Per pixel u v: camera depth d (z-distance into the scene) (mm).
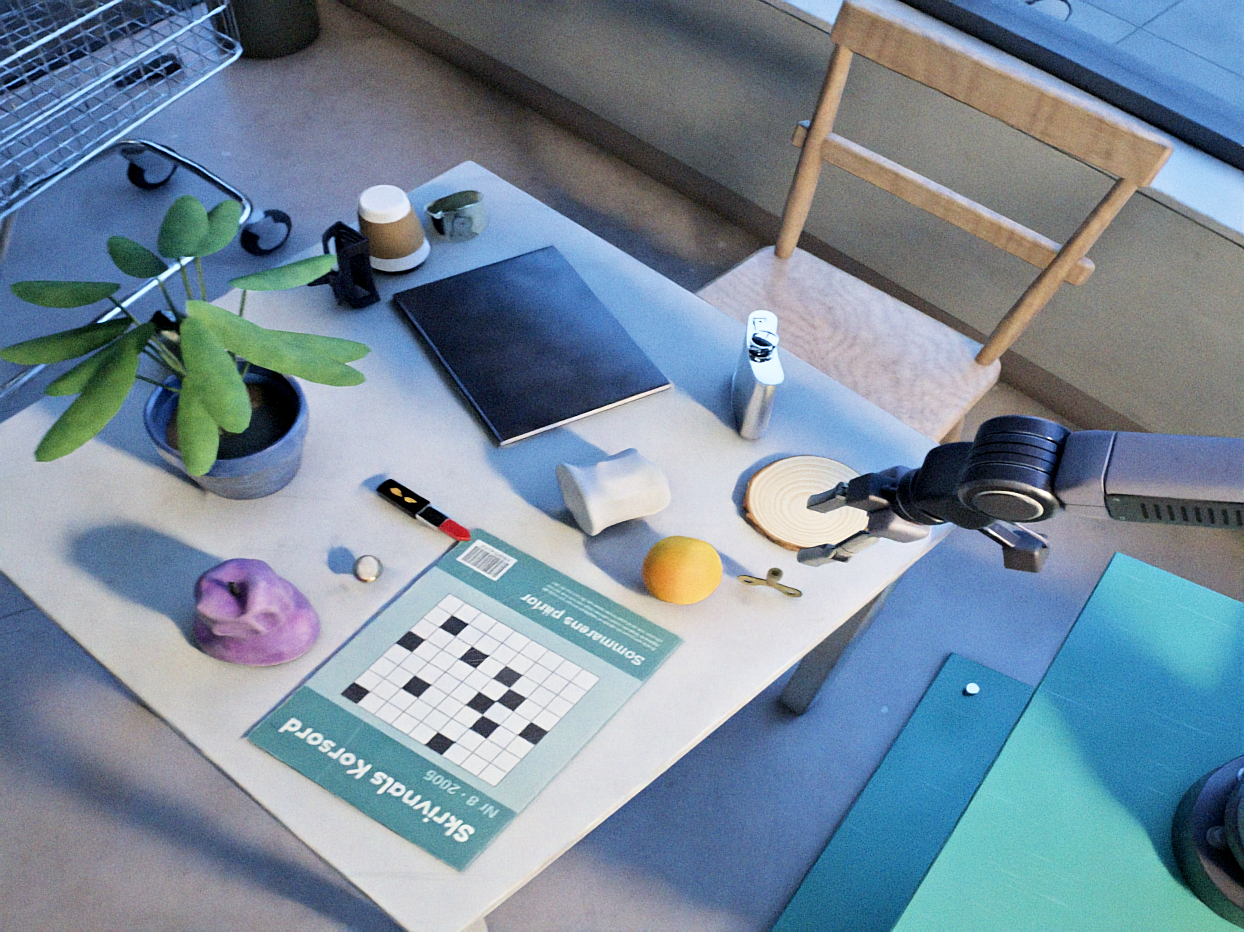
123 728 1835
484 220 1420
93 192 2421
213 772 1804
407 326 1345
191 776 1799
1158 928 1186
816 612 1175
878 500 877
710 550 1144
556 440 1272
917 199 1597
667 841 1770
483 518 1220
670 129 2335
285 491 1230
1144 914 1193
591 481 1166
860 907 1712
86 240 2352
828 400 1308
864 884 1730
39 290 1042
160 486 1229
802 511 1223
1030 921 1188
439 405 1291
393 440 1266
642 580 1189
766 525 1213
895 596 1993
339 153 2494
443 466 1251
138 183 2381
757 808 1800
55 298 1036
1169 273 1815
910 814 1787
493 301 1355
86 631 1142
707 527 1222
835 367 1693
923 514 862
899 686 1909
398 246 1338
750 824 1786
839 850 1756
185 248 1014
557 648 1144
